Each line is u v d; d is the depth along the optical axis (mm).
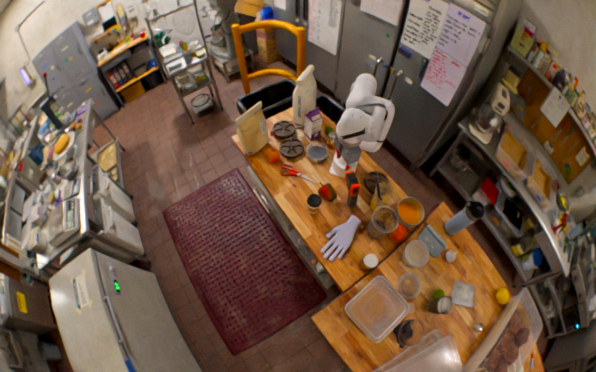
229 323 1531
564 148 948
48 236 946
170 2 2496
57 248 911
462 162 1781
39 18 967
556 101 767
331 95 2848
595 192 517
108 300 850
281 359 1396
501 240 1513
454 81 1199
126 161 2403
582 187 791
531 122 1256
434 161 2280
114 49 2393
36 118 1091
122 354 705
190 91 2277
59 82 1855
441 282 833
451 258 848
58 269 1007
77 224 979
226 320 1543
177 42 3149
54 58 1543
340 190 1115
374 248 960
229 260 1797
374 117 582
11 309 577
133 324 978
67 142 1218
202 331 1497
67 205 1005
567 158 938
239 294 1654
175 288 1673
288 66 3251
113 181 1800
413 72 1474
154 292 1484
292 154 1213
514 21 830
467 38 920
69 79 1969
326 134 1274
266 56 3202
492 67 1269
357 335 756
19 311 701
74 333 689
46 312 1154
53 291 795
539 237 1049
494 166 1930
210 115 2718
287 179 1154
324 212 1058
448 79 1234
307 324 1538
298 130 1325
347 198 1091
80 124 1431
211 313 1569
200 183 2202
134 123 2768
